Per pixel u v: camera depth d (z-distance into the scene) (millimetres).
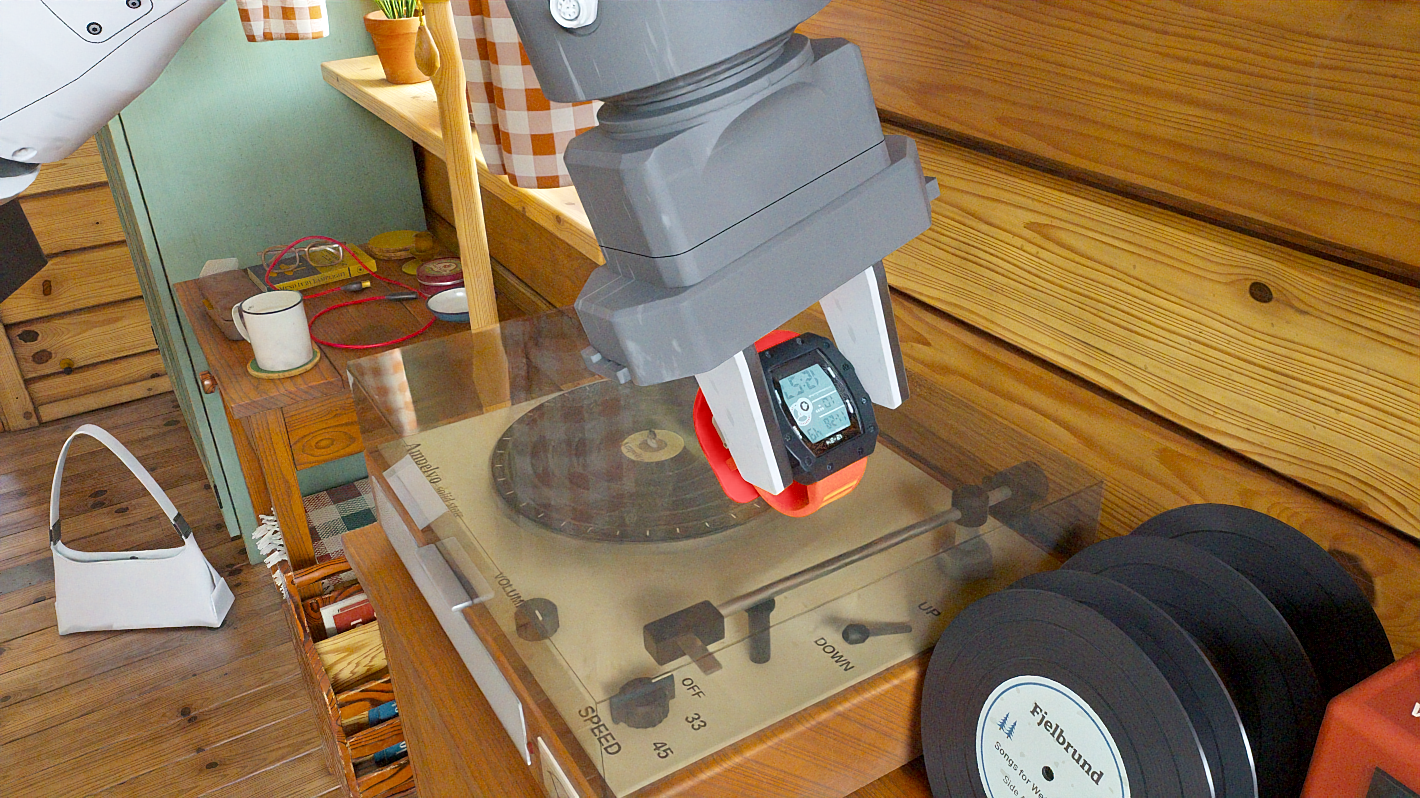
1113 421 741
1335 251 594
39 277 2525
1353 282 574
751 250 313
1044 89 713
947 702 581
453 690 720
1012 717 543
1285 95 576
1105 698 496
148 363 2723
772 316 319
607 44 275
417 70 1546
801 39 316
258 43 1763
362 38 1842
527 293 1702
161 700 1789
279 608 1988
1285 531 553
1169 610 553
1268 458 645
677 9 269
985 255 803
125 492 2354
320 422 1494
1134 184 676
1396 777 402
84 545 2185
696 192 299
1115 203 693
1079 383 774
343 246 1754
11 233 319
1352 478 603
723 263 309
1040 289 765
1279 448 637
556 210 1041
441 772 843
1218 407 666
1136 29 642
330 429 1505
